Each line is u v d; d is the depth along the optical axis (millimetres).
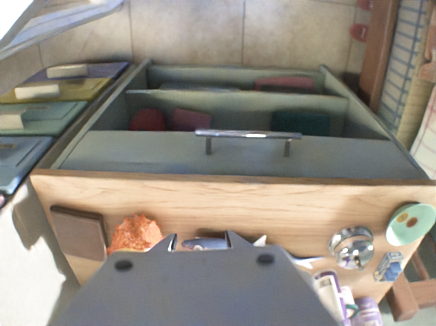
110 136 532
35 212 449
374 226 446
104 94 749
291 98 780
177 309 65
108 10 789
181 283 79
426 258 760
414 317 602
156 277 83
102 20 949
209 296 71
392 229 446
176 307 66
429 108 616
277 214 431
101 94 745
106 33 977
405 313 544
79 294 70
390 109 731
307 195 410
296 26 957
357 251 420
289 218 435
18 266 389
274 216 433
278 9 926
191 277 83
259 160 475
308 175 443
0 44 345
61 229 440
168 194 413
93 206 431
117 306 65
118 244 373
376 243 471
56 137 550
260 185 402
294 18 941
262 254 95
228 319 60
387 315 619
